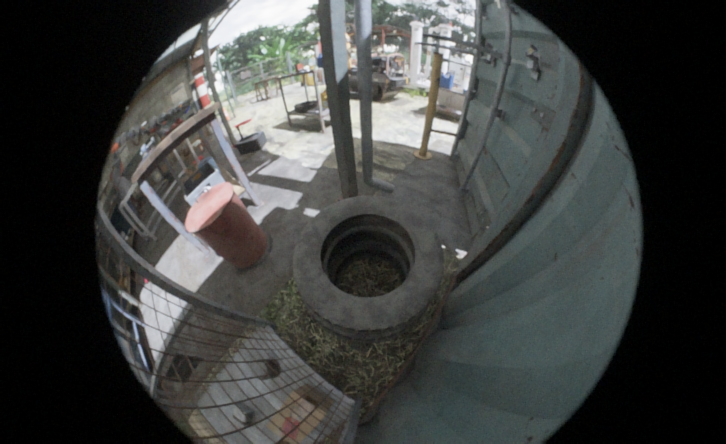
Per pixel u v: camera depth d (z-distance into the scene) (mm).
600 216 97
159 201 509
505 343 196
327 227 587
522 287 283
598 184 94
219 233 638
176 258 948
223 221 635
